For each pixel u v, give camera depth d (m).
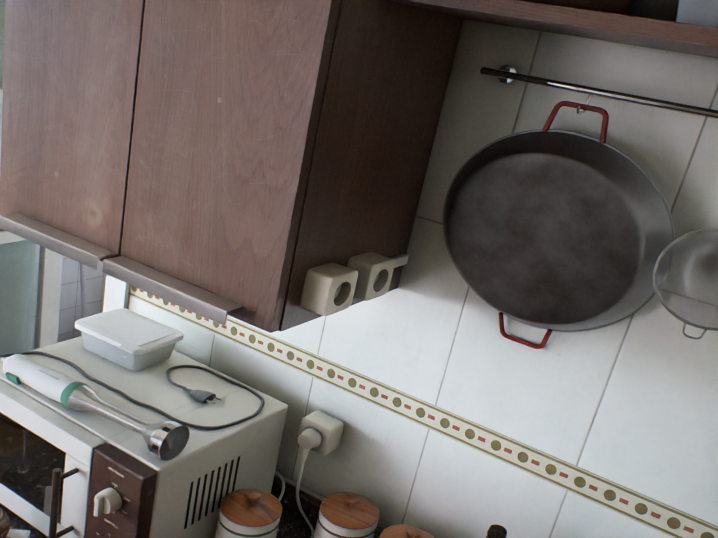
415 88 1.082
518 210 1.050
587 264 1.022
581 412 1.158
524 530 1.254
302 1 0.878
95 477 1.193
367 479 1.410
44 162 1.190
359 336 1.352
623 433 1.129
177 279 1.081
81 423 1.240
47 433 1.239
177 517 1.242
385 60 0.991
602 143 0.996
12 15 1.158
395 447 1.360
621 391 1.118
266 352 1.478
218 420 1.318
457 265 1.140
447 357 1.264
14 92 1.194
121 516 1.177
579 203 0.998
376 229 1.142
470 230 1.104
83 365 1.426
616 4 0.861
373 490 1.407
